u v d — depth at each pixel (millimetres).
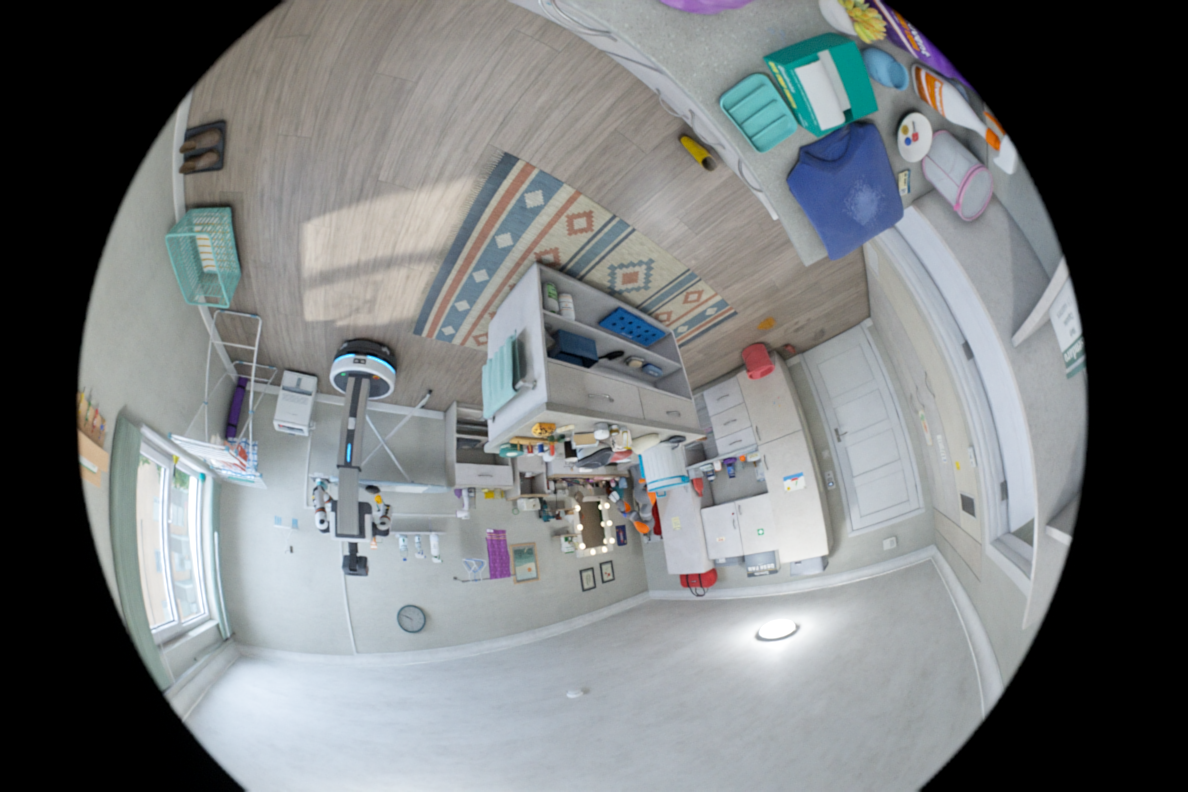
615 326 2025
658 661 1926
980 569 443
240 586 1196
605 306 1852
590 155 1023
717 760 652
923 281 821
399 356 2151
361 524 1586
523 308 1503
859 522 2204
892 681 529
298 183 709
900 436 1984
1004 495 375
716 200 1259
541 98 750
